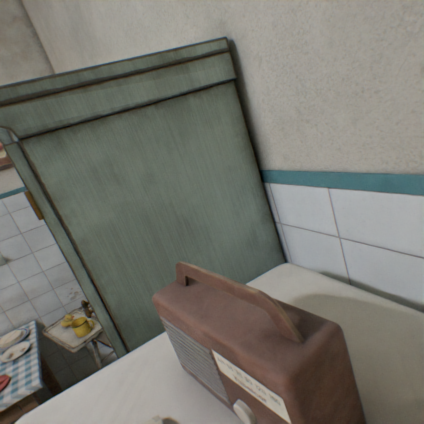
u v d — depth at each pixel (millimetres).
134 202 578
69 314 1956
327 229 604
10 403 1549
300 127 560
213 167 639
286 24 496
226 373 311
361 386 345
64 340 1845
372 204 498
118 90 529
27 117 479
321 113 512
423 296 496
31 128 483
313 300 493
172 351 477
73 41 1443
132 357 491
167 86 563
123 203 570
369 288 583
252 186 688
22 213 2096
